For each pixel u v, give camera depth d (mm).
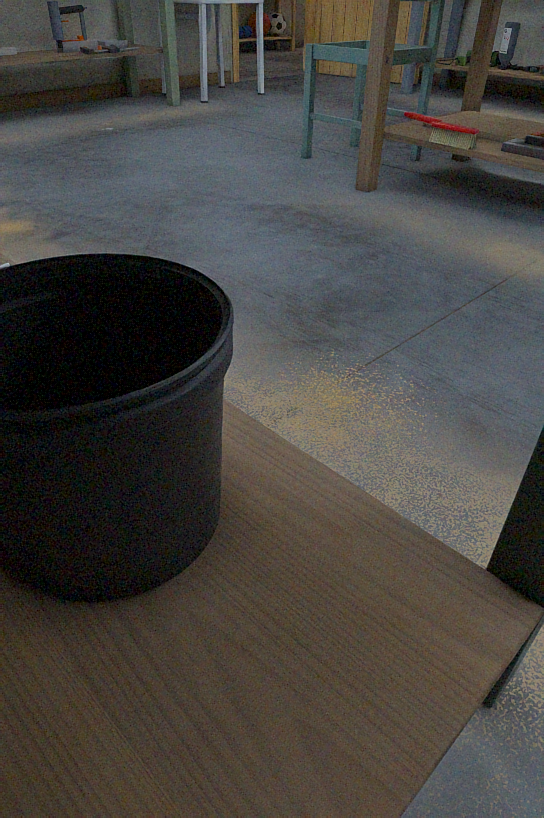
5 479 382
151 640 454
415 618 473
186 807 362
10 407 535
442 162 2459
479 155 1797
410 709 414
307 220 1832
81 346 560
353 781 375
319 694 422
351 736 398
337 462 918
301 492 588
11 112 3240
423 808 534
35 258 1558
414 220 1849
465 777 555
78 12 3043
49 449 349
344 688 426
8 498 398
